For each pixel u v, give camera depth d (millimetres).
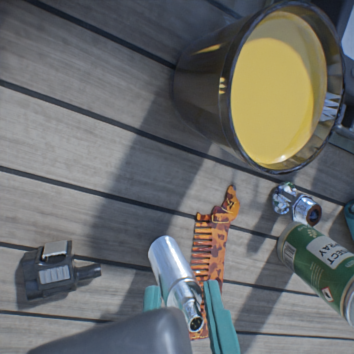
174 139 251
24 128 210
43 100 211
